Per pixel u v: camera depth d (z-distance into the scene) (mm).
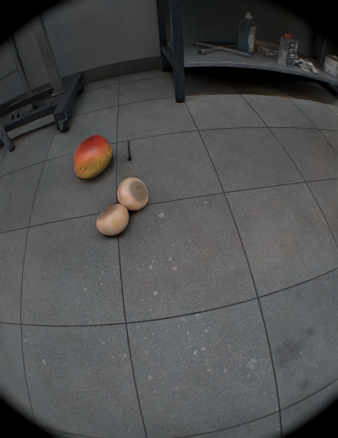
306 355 357
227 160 668
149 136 751
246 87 971
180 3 466
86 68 1030
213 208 577
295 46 653
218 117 802
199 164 663
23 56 798
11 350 383
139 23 839
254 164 656
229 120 789
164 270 497
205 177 634
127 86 1018
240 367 369
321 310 408
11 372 349
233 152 688
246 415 302
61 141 790
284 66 742
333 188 597
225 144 710
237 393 336
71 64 974
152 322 436
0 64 765
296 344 377
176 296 464
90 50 929
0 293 468
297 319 408
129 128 788
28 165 735
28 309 449
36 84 1007
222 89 949
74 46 874
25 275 498
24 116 749
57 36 776
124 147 727
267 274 474
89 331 426
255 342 395
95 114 876
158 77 1061
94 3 658
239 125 771
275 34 904
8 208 627
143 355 398
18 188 673
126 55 1016
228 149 696
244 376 356
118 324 436
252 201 583
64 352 396
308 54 1000
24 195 651
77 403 328
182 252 518
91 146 578
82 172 590
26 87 880
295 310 420
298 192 593
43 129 870
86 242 544
